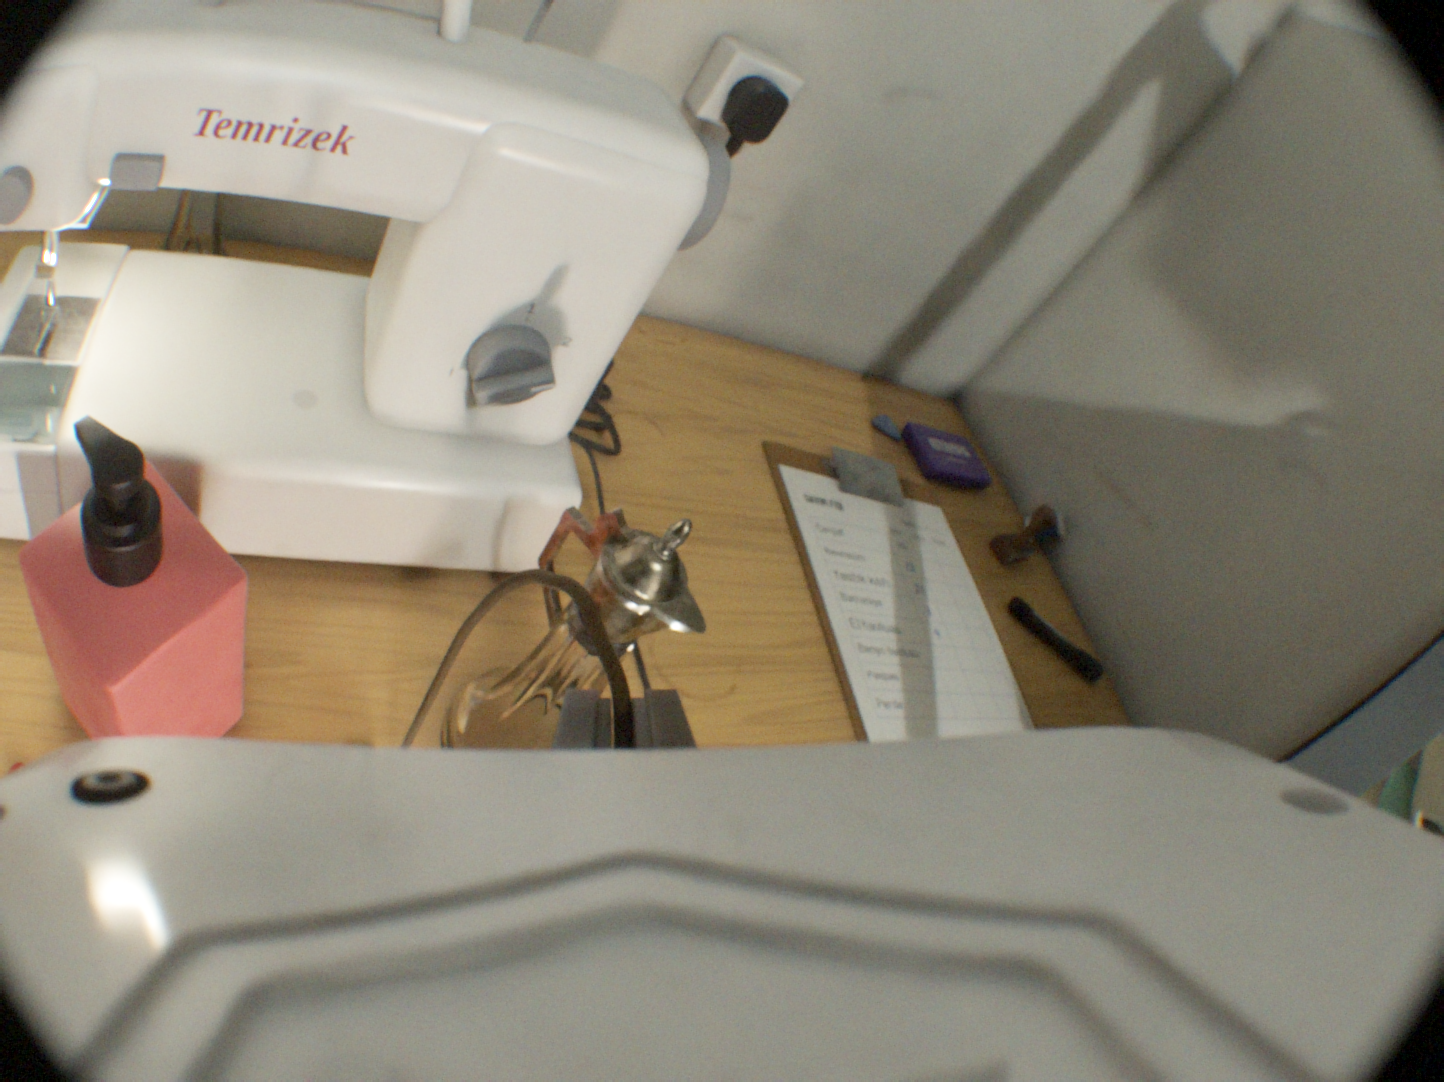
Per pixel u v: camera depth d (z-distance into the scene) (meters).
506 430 0.429
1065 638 0.771
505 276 0.346
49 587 0.209
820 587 0.634
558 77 0.315
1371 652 0.556
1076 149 0.721
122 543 0.210
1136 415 0.808
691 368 0.745
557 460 0.451
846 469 0.748
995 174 0.731
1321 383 0.615
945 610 0.707
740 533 0.632
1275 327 0.658
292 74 0.233
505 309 0.362
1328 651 0.599
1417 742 0.226
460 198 0.307
